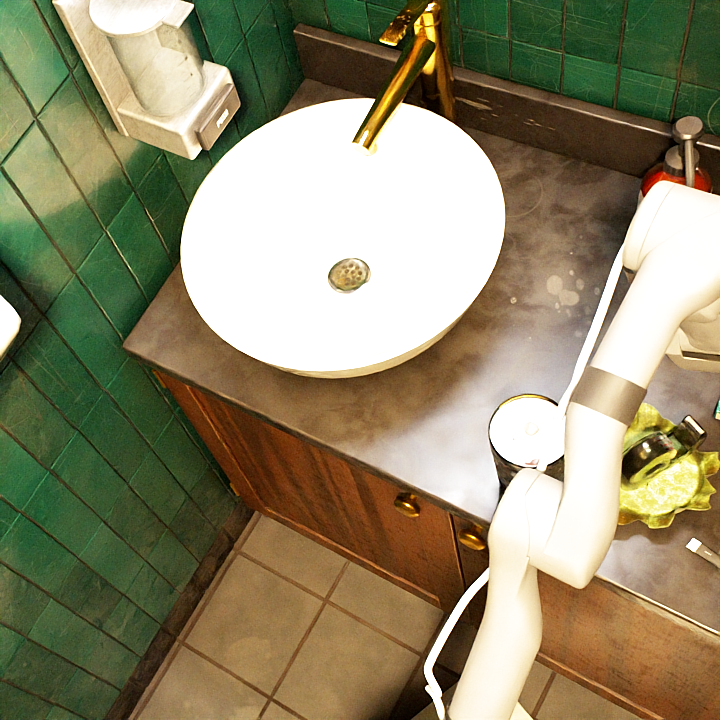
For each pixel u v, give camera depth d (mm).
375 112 1181
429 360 1248
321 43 1407
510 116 1321
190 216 1273
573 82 1242
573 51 1201
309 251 1340
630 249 734
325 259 1328
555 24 1182
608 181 1298
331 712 1835
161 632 1886
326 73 1458
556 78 1252
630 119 1224
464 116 1371
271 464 1578
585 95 1250
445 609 1741
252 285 1316
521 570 759
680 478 1114
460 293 1215
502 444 1036
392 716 1807
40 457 1339
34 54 1050
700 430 1070
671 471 1119
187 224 1268
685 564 1075
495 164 1351
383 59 1363
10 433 1270
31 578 1438
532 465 1019
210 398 1446
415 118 1265
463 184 1252
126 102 1161
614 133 1245
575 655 1539
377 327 1265
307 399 1265
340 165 1346
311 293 1310
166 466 1646
